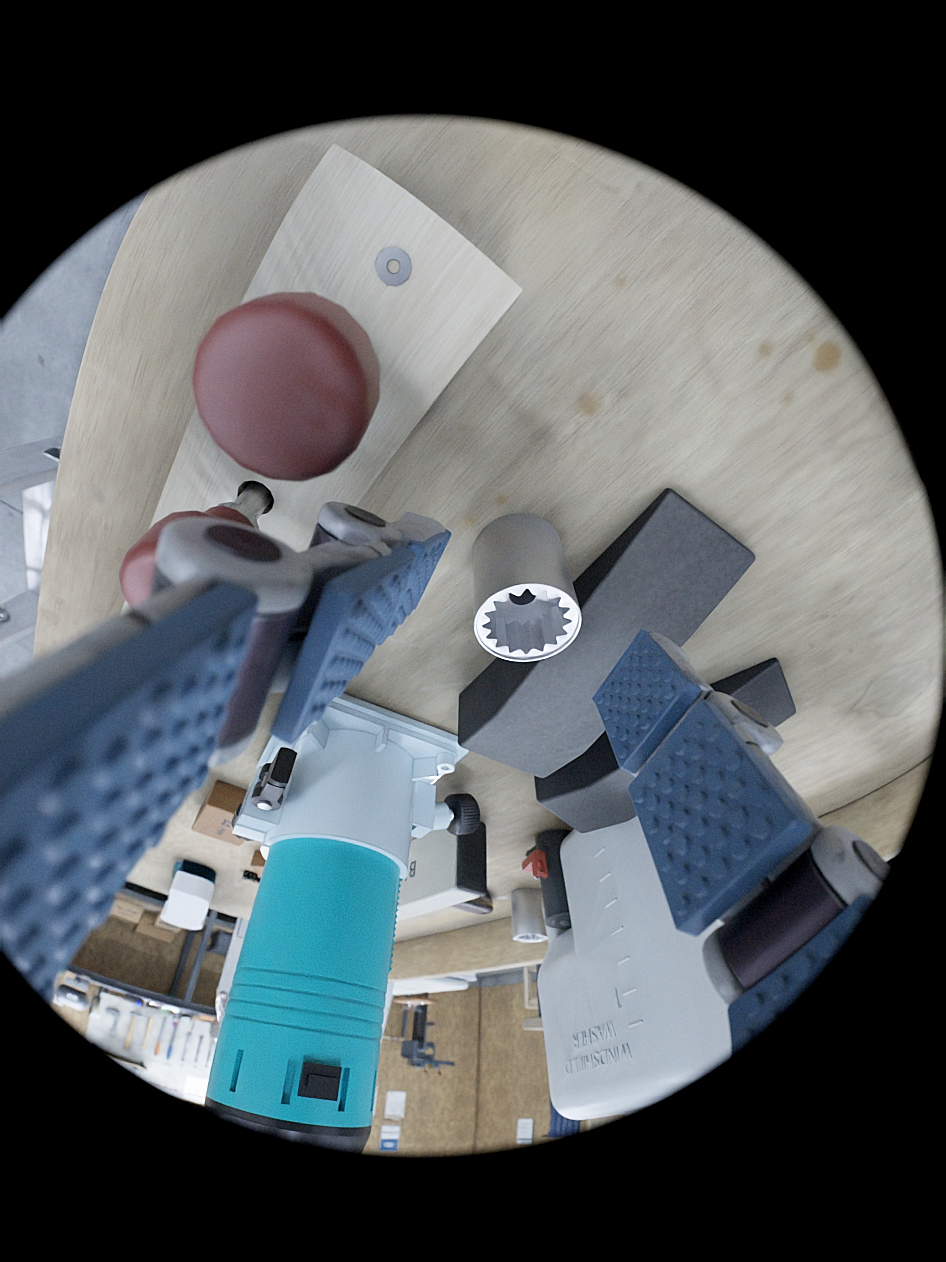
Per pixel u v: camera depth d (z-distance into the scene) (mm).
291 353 52
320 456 62
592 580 162
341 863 192
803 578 162
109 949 3255
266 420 58
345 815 204
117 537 176
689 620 166
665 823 73
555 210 98
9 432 984
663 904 209
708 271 102
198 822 318
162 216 101
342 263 80
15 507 1137
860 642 181
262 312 51
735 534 153
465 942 507
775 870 57
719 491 144
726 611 177
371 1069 151
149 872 497
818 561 157
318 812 204
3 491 651
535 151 88
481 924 503
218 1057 144
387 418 100
